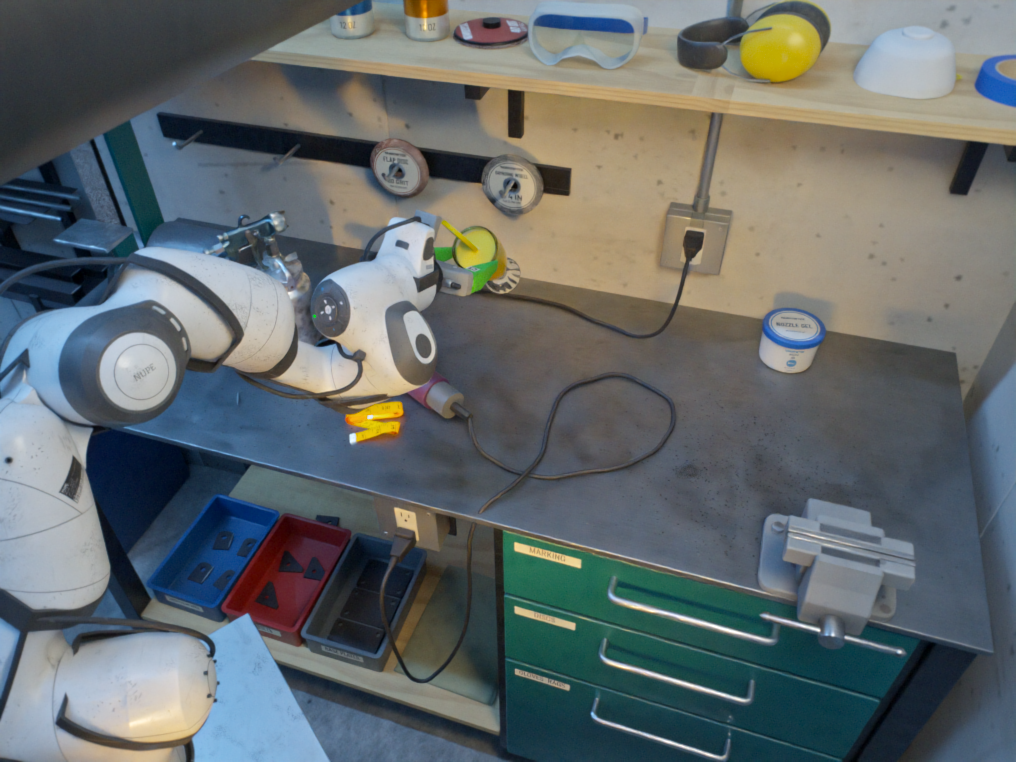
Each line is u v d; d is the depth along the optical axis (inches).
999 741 40.79
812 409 51.60
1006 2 41.55
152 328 27.84
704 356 55.68
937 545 43.69
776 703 48.51
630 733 53.72
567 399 52.86
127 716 28.83
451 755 71.08
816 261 54.27
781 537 43.66
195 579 76.59
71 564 28.03
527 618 51.50
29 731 28.40
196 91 61.83
